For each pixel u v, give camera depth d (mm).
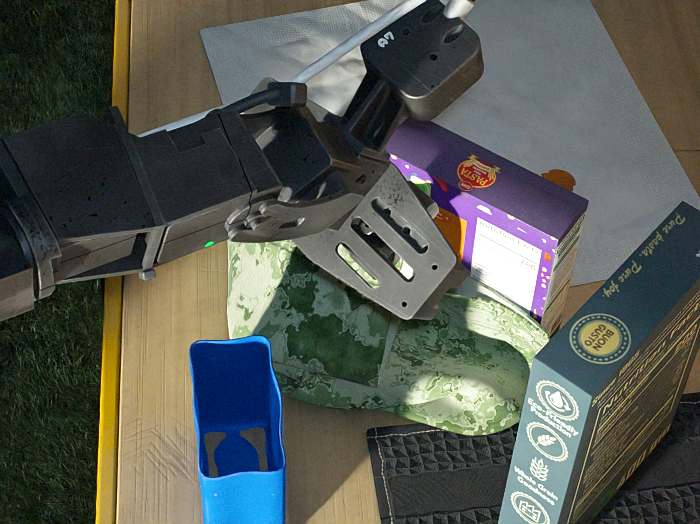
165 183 684
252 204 699
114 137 689
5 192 678
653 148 1122
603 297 794
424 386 959
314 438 963
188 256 1048
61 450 1992
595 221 1078
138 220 671
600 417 796
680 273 805
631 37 1193
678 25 1203
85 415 2020
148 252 690
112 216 669
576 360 770
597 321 785
